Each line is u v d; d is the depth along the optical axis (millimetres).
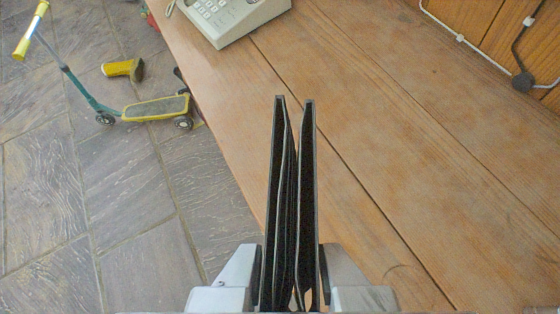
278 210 112
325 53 572
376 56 550
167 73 1869
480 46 503
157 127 1669
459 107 474
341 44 577
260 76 568
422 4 571
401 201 416
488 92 479
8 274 1381
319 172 455
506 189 403
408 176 432
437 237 387
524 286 348
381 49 556
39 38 1193
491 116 458
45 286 1325
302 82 546
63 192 1554
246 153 491
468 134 450
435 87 499
